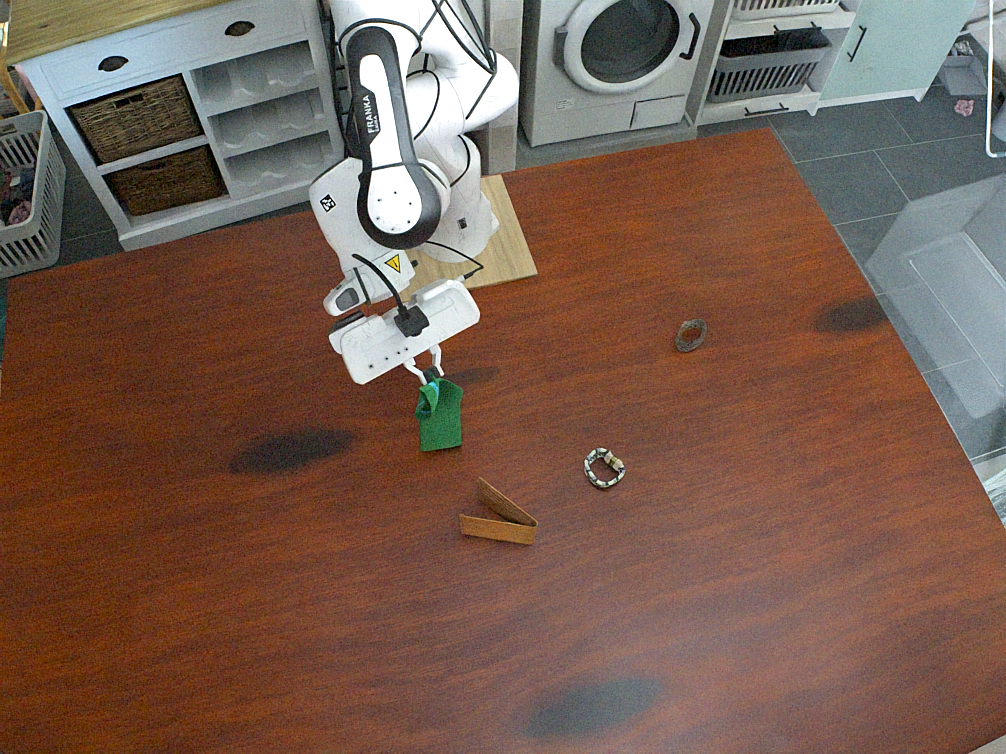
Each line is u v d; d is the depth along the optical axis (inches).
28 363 51.68
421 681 41.98
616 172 61.96
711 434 50.20
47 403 50.11
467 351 52.99
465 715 41.11
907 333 97.49
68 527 45.74
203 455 48.56
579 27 87.24
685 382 52.15
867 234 106.02
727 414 50.97
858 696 41.74
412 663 42.47
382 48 32.52
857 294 56.39
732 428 50.45
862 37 103.23
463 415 50.50
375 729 40.58
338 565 45.23
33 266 98.51
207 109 87.28
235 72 89.07
